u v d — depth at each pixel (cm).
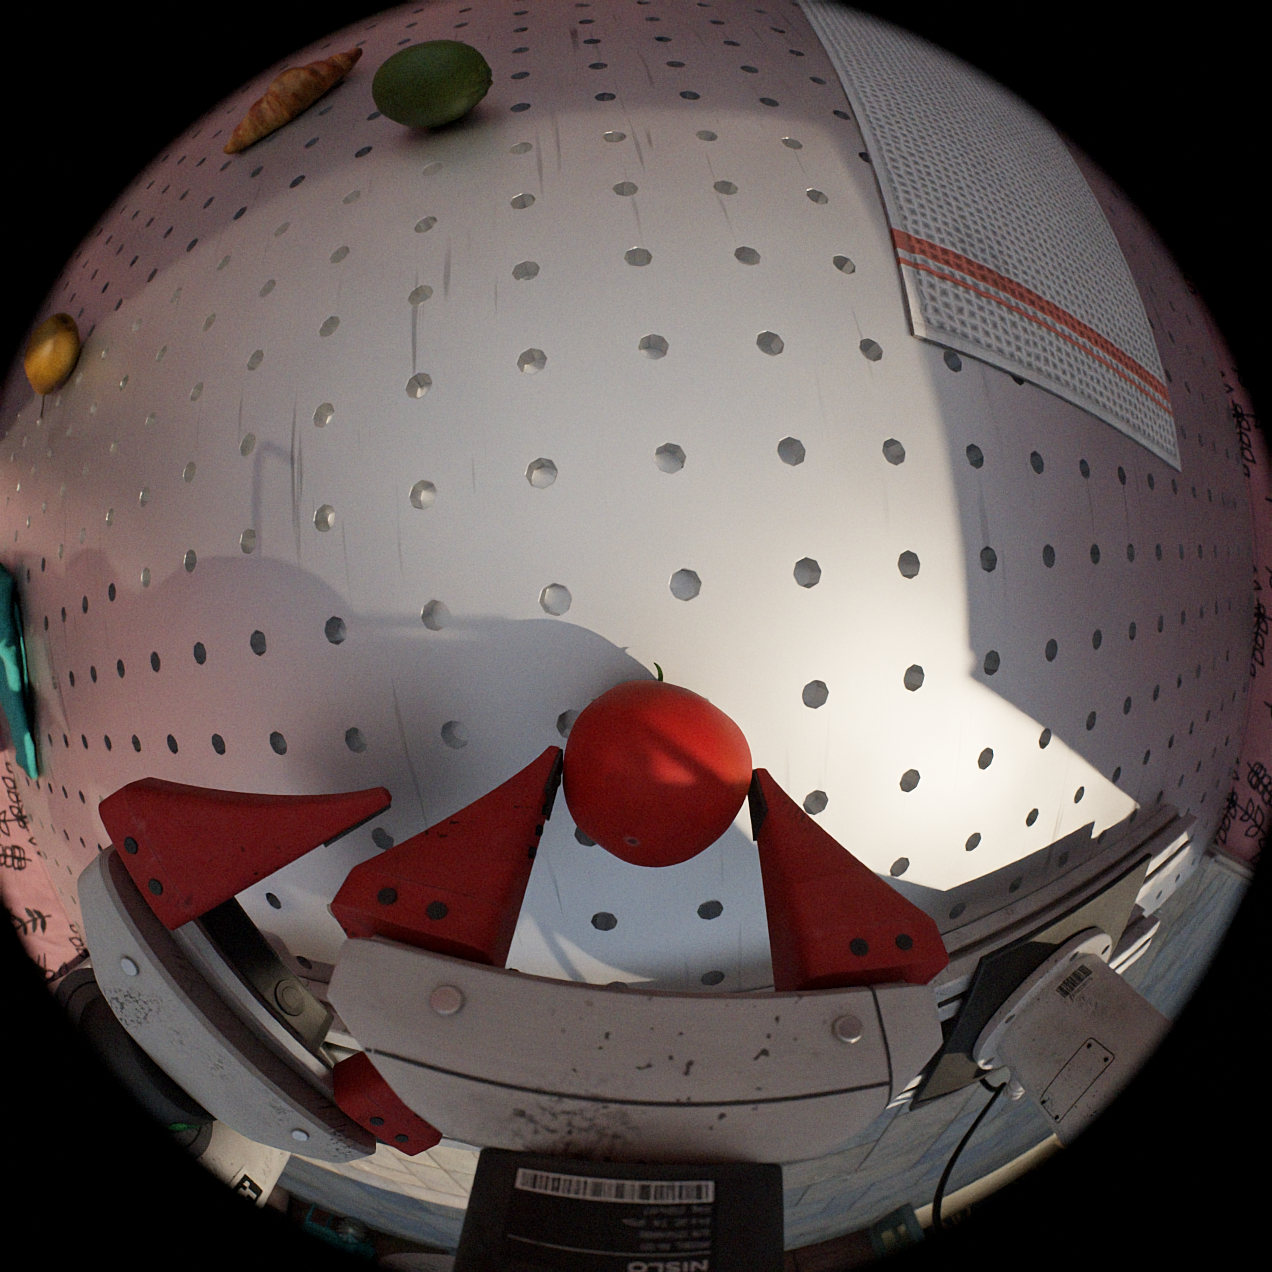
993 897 20.4
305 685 18.9
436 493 17.9
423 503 19.1
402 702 18.9
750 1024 6.2
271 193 15.3
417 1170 124.5
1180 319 14.9
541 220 16.4
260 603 18.4
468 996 6.3
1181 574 18.0
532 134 15.5
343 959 6.7
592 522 18.1
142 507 17.7
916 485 17.8
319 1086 7.9
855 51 12.9
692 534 18.1
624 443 17.7
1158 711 19.2
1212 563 17.8
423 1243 164.2
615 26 13.5
